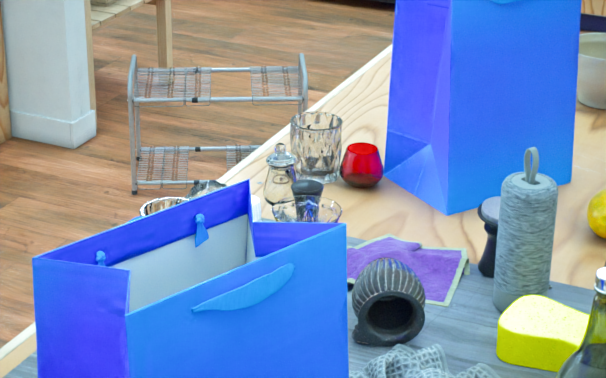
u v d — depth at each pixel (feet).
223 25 19.935
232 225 4.287
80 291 3.779
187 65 18.313
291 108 16.880
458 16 6.314
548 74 6.722
